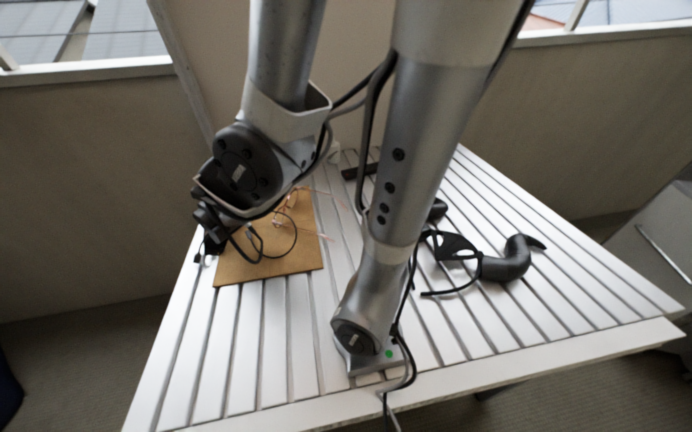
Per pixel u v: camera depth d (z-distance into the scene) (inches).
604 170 51.80
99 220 36.35
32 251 37.68
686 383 35.75
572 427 32.57
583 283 16.19
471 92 4.28
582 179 52.39
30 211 33.36
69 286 44.13
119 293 47.99
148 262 43.96
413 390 12.15
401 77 4.54
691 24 34.02
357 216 22.26
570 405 34.33
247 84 6.16
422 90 4.31
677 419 32.78
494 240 19.39
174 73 25.78
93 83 25.47
